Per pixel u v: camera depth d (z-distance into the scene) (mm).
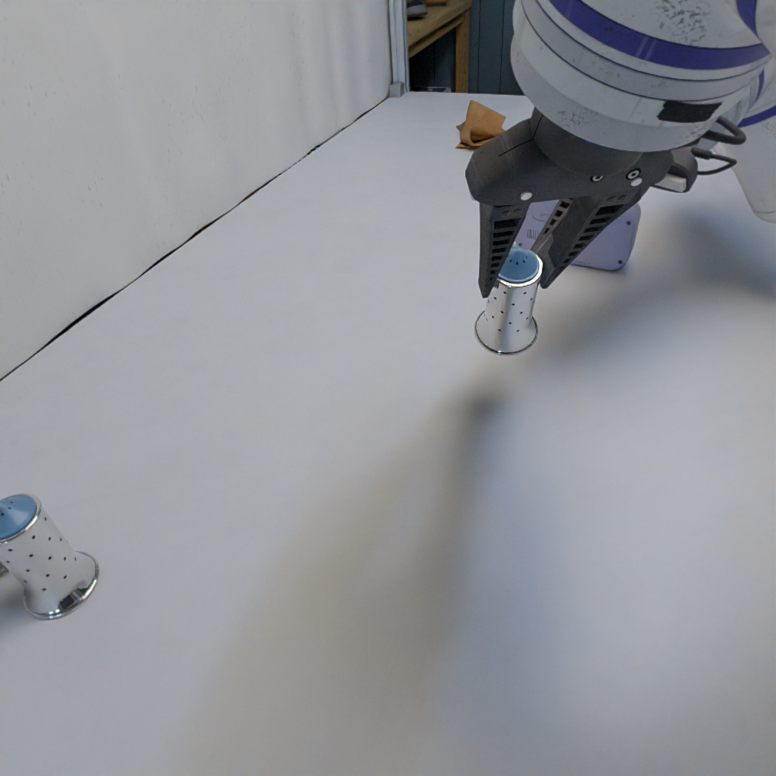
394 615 361
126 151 675
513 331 436
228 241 789
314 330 610
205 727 316
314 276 698
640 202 806
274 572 390
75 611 375
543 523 407
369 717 316
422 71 2462
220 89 801
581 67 199
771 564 370
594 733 302
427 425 490
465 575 380
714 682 317
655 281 644
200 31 739
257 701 326
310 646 349
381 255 729
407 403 513
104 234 664
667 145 224
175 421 513
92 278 668
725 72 188
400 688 327
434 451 467
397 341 585
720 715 304
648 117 205
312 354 577
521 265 389
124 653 352
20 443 503
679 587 363
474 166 286
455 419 494
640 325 581
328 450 475
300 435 490
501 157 279
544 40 204
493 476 443
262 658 345
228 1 779
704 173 450
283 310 644
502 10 2218
